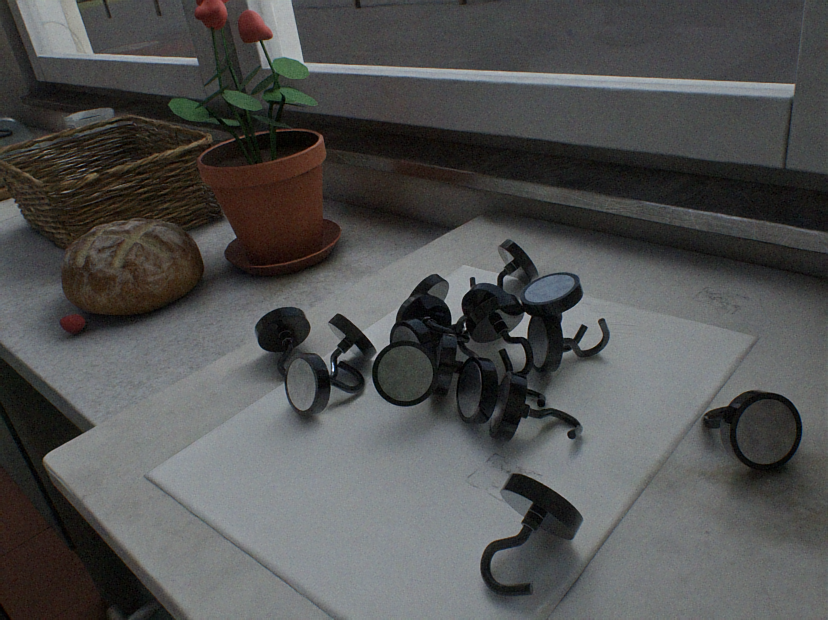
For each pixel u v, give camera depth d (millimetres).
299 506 467
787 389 504
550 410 501
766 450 431
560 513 382
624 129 731
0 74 1982
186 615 403
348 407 556
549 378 553
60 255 1054
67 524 1424
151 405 596
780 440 432
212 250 991
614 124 736
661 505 426
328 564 421
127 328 816
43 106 1793
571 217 802
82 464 538
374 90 969
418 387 512
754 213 647
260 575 421
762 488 428
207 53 1224
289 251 885
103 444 556
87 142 1240
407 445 506
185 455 530
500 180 826
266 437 536
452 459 487
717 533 403
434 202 952
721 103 650
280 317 608
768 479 433
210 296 861
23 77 1866
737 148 658
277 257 887
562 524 384
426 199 961
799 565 378
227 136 1218
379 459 497
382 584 403
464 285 710
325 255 907
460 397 523
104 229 863
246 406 576
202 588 418
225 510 473
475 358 507
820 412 479
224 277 905
